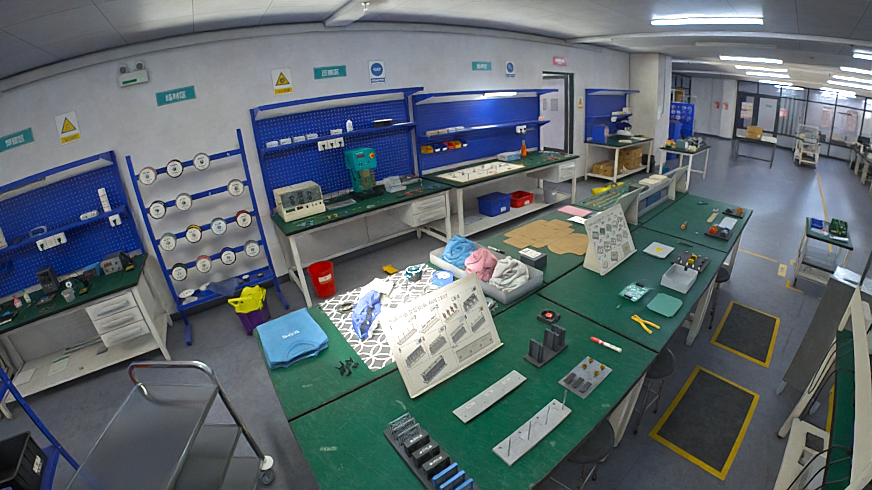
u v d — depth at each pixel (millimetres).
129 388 2141
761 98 10898
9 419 1583
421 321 1269
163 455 958
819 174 6852
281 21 2811
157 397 1221
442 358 1282
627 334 1404
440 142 4394
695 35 3635
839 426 702
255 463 1505
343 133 3374
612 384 1162
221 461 1232
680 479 1370
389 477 914
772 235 3767
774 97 10419
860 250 3042
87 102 2072
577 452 1221
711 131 13193
